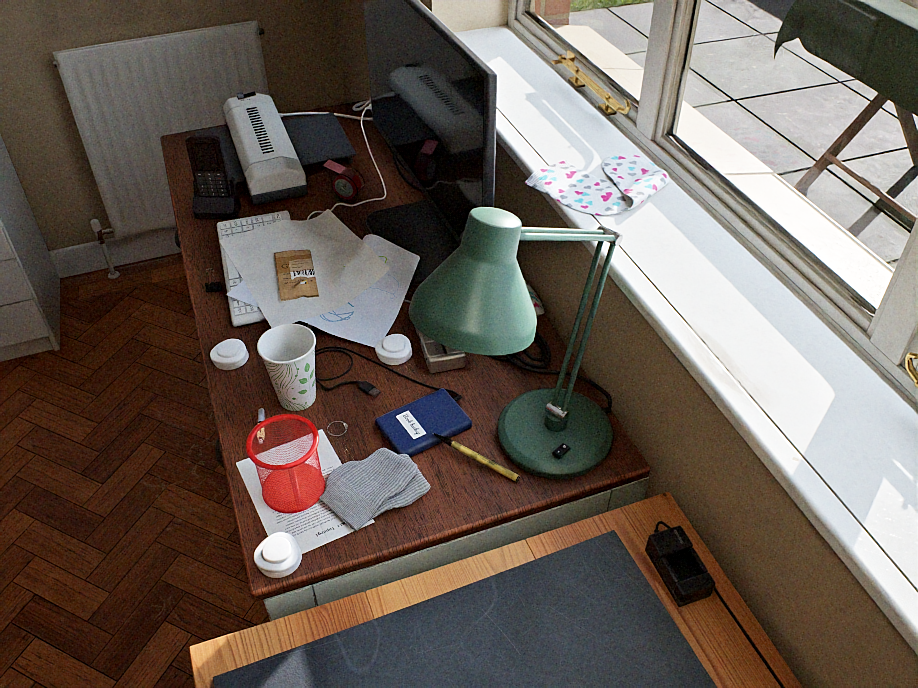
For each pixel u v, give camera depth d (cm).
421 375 120.8
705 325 94.0
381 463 106.1
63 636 167.8
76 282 256.8
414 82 124.9
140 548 184.1
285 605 97.9
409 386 119.1
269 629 90.8
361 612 92.4
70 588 176.2
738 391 86.1
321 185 160.1
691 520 105.4
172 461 203.0
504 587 94.2
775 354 90.4
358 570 99.0
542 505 104.0
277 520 101.7
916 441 80.9
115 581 177.7
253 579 95.5
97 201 247.7
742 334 92.9
